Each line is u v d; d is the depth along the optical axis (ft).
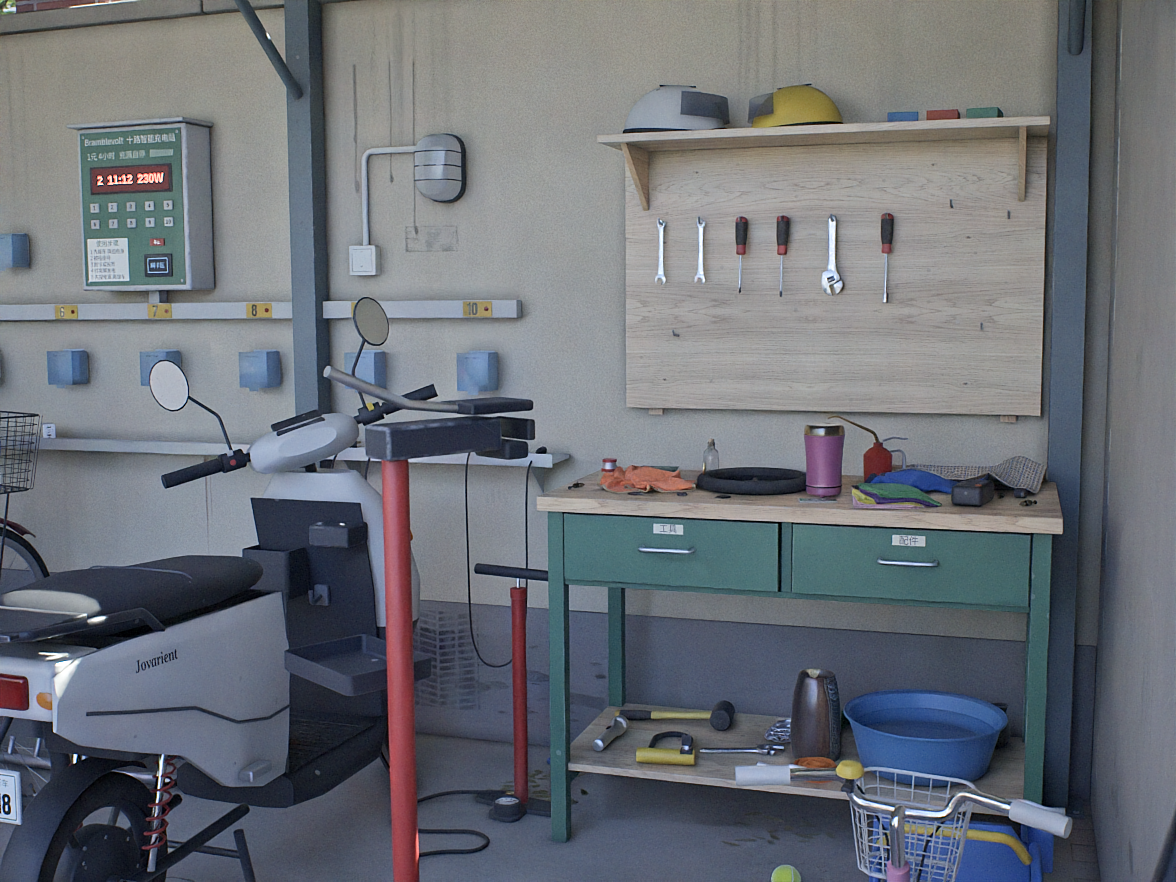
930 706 10.862
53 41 13.752
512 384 12.537
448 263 12.611
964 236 10.984
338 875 9.968
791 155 11.359
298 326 12.841
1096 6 10.597
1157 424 6.966
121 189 13.116
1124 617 8.599
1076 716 11.227
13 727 7.897
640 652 12.407
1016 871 8.367
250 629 8.743
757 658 12.058
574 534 10.212
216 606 8.741
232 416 13.540
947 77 11.019
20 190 14.080
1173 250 6.425
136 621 7.697
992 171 10.858
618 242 12.065
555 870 10.041
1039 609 9.210
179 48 13.284
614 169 12.004
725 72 11.596
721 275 11.662
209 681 8.220
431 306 12.538
